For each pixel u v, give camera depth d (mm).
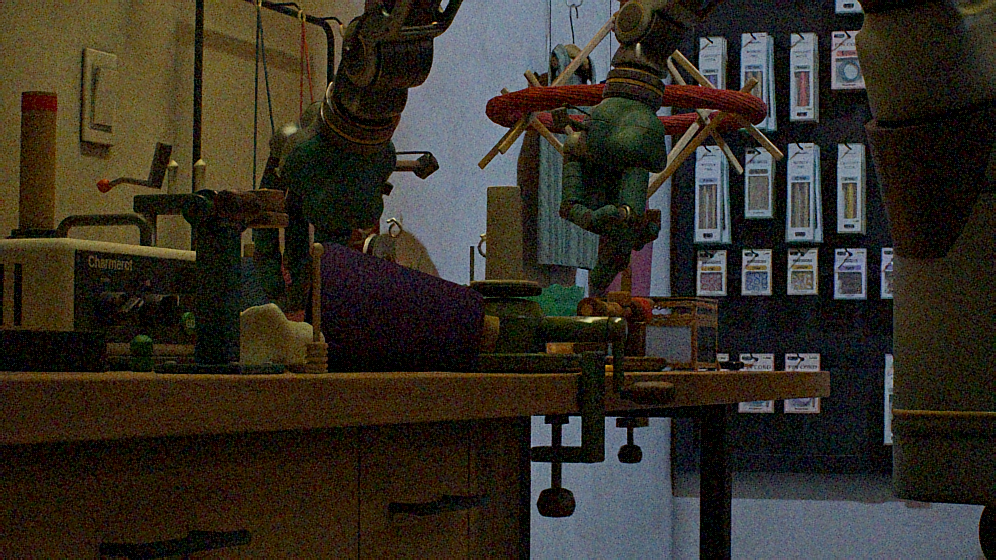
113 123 2629
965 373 2122
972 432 2112
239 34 2962
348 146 2192
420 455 2029
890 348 4744
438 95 3640
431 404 1783
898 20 2151
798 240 4745
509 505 2251
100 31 2615
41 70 2490
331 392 1602
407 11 2053
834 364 4786
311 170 2217
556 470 2157
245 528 1694
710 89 3161
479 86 3819
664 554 4878
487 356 2131
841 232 4731
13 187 2434
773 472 4817
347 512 1874
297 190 2241
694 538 4924
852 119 4798
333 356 1990
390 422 1705
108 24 2633
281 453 1755
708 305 3007
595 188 2916
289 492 1768
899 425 2219
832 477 4811
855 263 4729
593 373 2133
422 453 2034
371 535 1921
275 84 3066
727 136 4905
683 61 3298
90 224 2071
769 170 4822
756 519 4872
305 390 1560
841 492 4801
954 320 2135
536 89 3178
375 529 1930
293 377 1544
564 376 2099
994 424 2097
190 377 1402
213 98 2891
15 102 2438
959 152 2113
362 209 2222
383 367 2017
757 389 2826
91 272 1844
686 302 2929
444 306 2010
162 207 2213
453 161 3701
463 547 2129
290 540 1768
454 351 2016
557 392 2079
